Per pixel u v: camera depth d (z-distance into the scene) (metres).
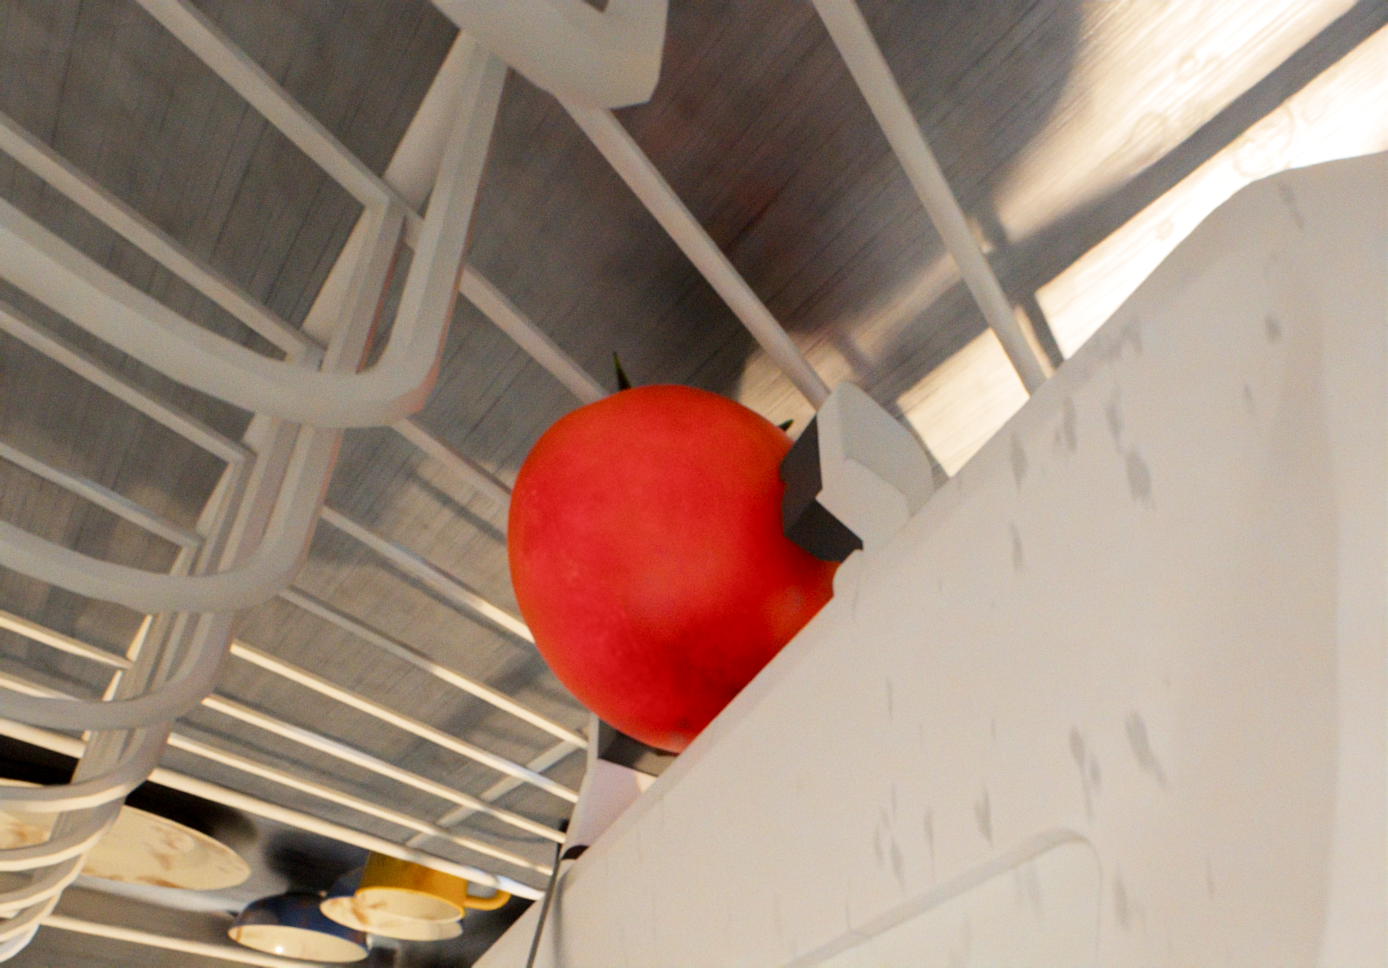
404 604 0.187
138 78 0.099
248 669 0.208
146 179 0.109
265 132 0.105
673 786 0.095
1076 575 0.051
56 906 0.708
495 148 0.107
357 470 0.153
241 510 0.099
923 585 0.063
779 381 0.138
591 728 0.152
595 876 0.111
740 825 0.081
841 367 0.135
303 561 0.076
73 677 0.210
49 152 0.090
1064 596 0.052
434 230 0.063
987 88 0.102
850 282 0.123
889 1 0.094
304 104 0.102
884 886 0.062
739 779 0.082
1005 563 0.056
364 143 0.106
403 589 0.182
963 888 0.058
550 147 0.107
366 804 0.237
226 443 0.125
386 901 0.642
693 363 0.134
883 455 0.101
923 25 0.096
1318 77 0.101
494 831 0.300
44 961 0.697
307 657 0.204
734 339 0.131
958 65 0.100
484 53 0.074
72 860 0.138
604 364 0.134
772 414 0.143
